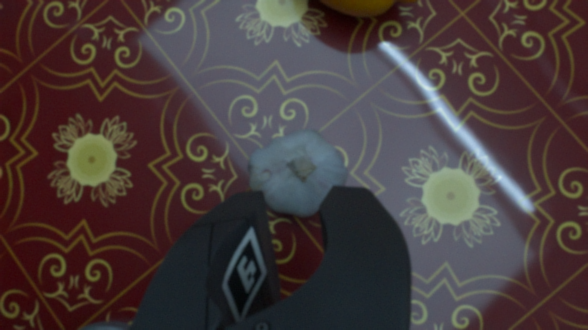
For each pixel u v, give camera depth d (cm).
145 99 27.8
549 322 24.4
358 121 26.4
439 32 26.5
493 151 25.5
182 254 11.8
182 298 10.1
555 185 25.0
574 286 24.4
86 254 27.2
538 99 25.6
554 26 25.9
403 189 25.8
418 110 26.2
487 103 25.8
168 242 26.8
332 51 27.0
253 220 14.2
